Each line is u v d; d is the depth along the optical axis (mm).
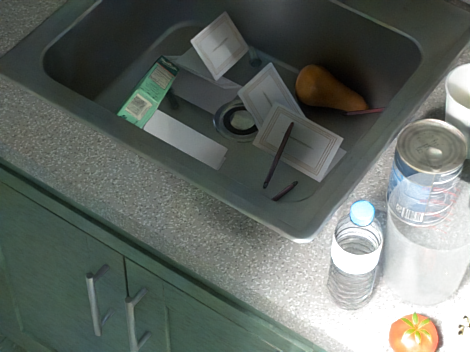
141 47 1861
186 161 1511
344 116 1795
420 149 1391
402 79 1724
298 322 1375
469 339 1349
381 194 1484
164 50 1880
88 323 1922
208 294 1561
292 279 1399
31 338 2124
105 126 1545
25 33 1661
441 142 1398
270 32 1837
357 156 1521
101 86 1808
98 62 1771
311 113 1798
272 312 1397
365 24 1703
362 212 1244
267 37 1848
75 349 2045
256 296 1394
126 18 1785
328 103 1776
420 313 1371
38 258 1860
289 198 1691
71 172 1499
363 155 1522
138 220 1451
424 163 1376
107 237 1631
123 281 1700
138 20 1818
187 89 1825
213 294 1557
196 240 1433
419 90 1597
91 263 1726
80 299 1871
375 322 1362
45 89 1588
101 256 1687
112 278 1717
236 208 1464
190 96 1816
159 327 1736
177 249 1435
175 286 1611
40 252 1838
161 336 1754
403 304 1378
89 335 1957
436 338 1309
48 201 1668
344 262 1288
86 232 1662
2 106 1570
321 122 1786
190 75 1845
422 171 1366
